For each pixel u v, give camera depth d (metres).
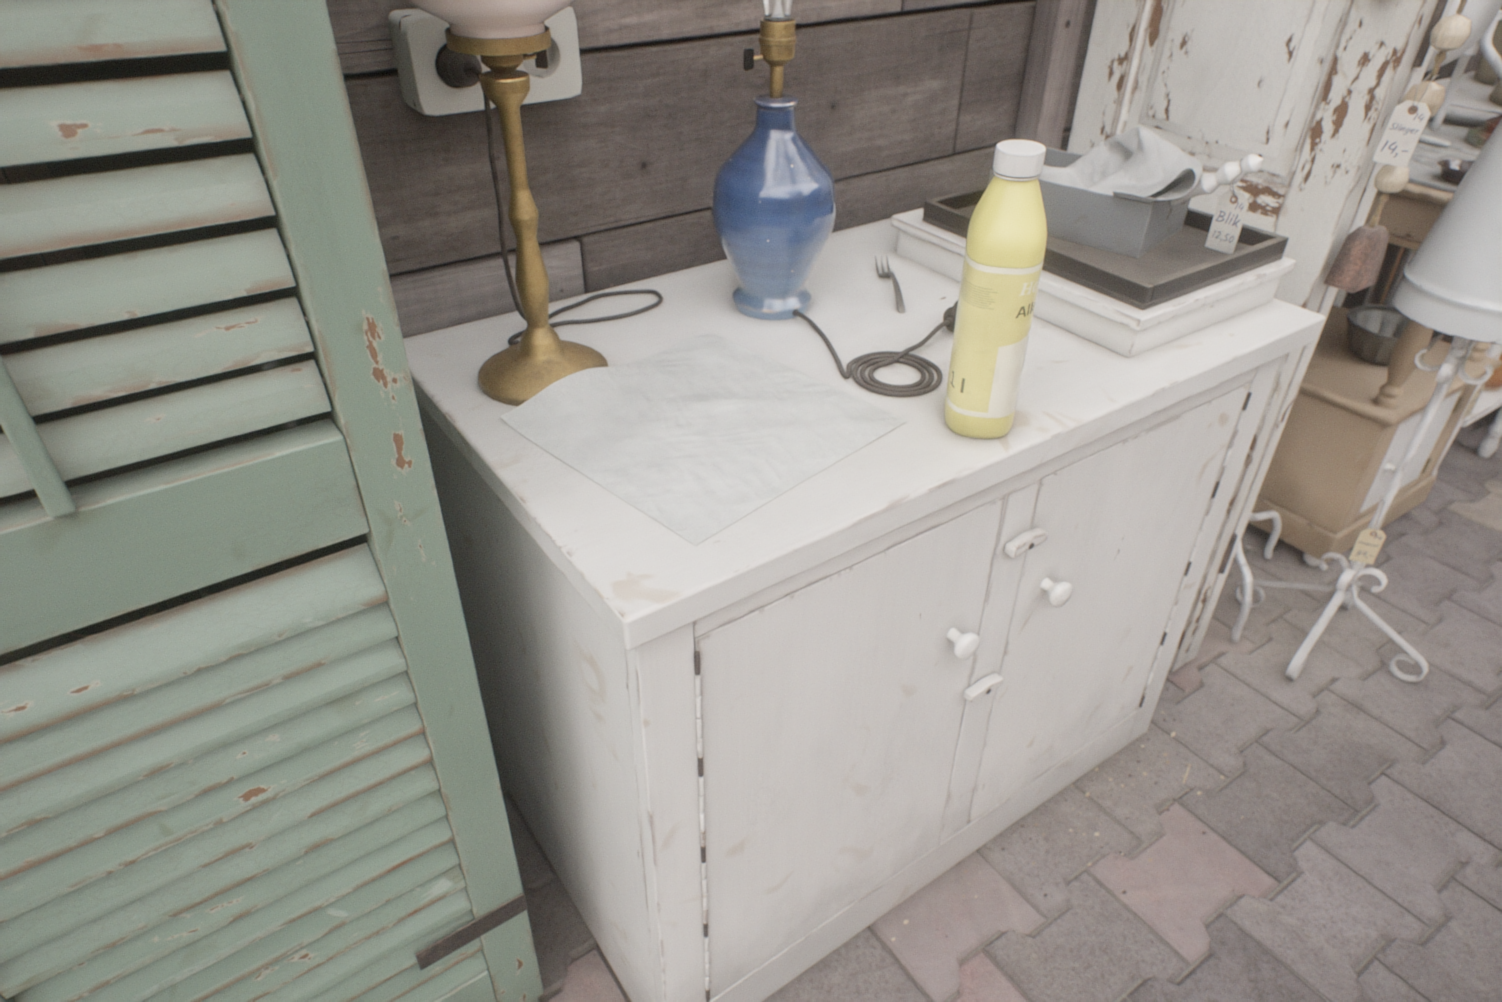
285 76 0.516
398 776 0.820
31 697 0.609
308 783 0.754
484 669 1.264
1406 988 1.199
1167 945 1.243
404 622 0.730
